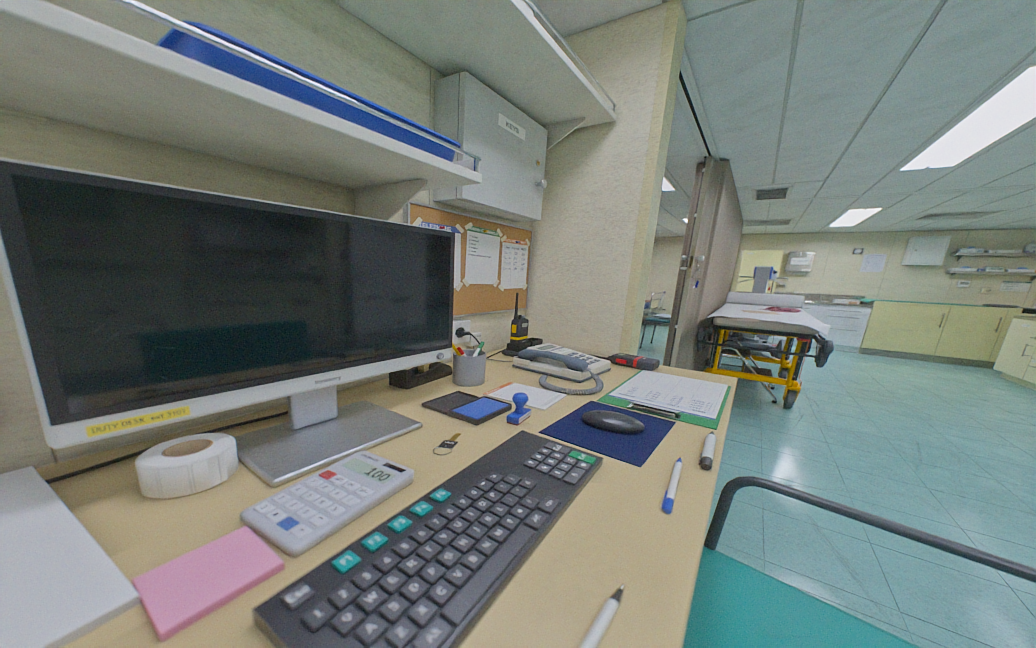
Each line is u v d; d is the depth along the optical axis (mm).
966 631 880
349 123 412
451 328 710
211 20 493
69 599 261
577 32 1067
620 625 270
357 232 517
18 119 384
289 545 321
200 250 382
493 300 1126
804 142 1823
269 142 448
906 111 1461
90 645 241
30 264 297
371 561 301
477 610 266
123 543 327
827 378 3232
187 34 317
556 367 929
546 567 320
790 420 2199
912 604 950
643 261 1081
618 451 534
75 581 274
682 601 292
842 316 4522
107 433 353
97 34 255
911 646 489
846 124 1600
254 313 433
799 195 2907
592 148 1097
